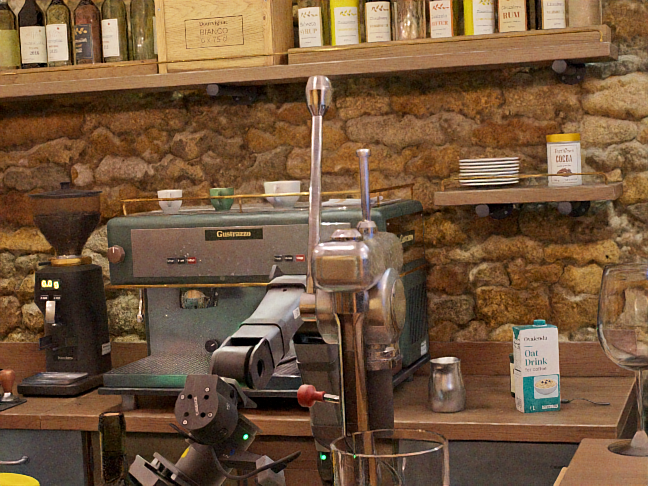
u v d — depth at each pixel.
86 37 3.537
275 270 1.859
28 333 3.891
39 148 3.816
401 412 2.982
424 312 3.355
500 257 3.417
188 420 1.555
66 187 3.514
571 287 3.354
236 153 3.627
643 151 3.267
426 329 3.372
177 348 3.366
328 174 3.556
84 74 3.527
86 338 3.489
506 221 3.396
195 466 1.604
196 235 3.121
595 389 3.140
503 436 2.817
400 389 3.264
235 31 3.348
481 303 3.429
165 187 3.710
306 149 3.566
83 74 3.528
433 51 3.222
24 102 3.810
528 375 2.899
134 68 3.478
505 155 3.384
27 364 3.821
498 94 3.394
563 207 3.092
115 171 3.738
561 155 3.144
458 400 2.957
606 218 3.299
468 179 3.167
